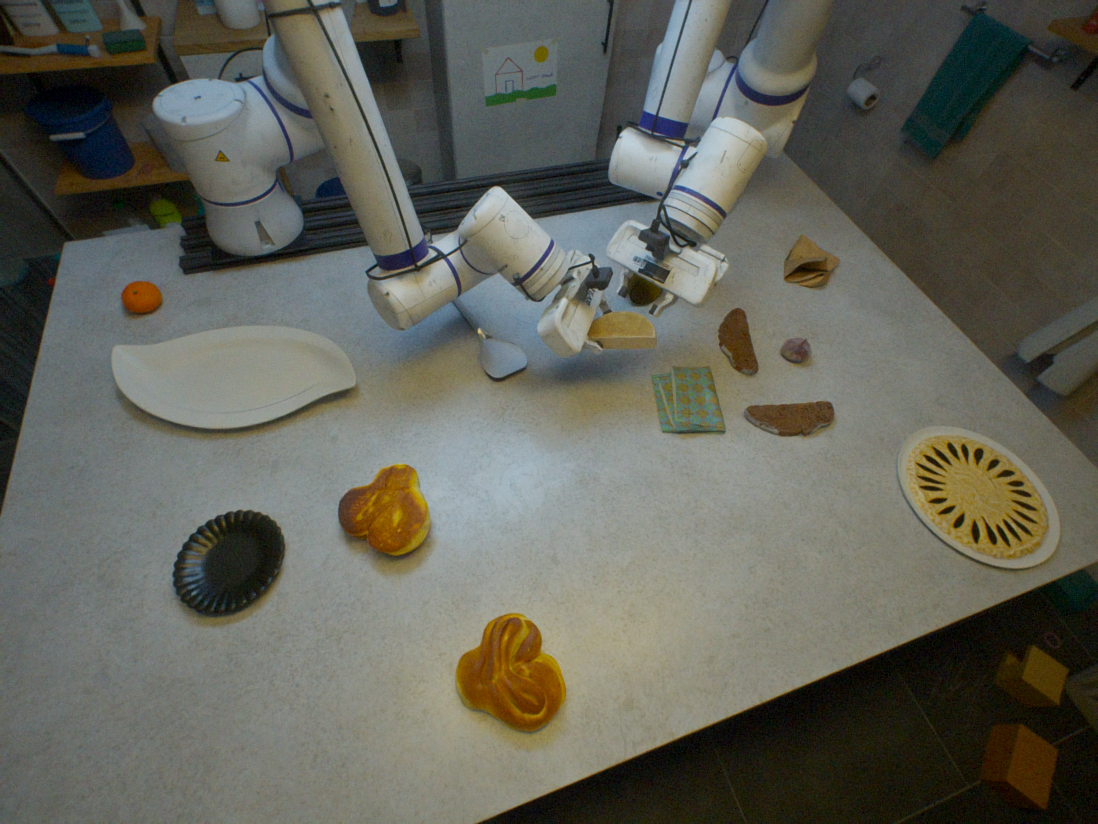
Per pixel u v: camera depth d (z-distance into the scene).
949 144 1.810
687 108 0.897
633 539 0.877
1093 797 1.360
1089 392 1.592
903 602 0.846
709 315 1.177
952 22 1.718
